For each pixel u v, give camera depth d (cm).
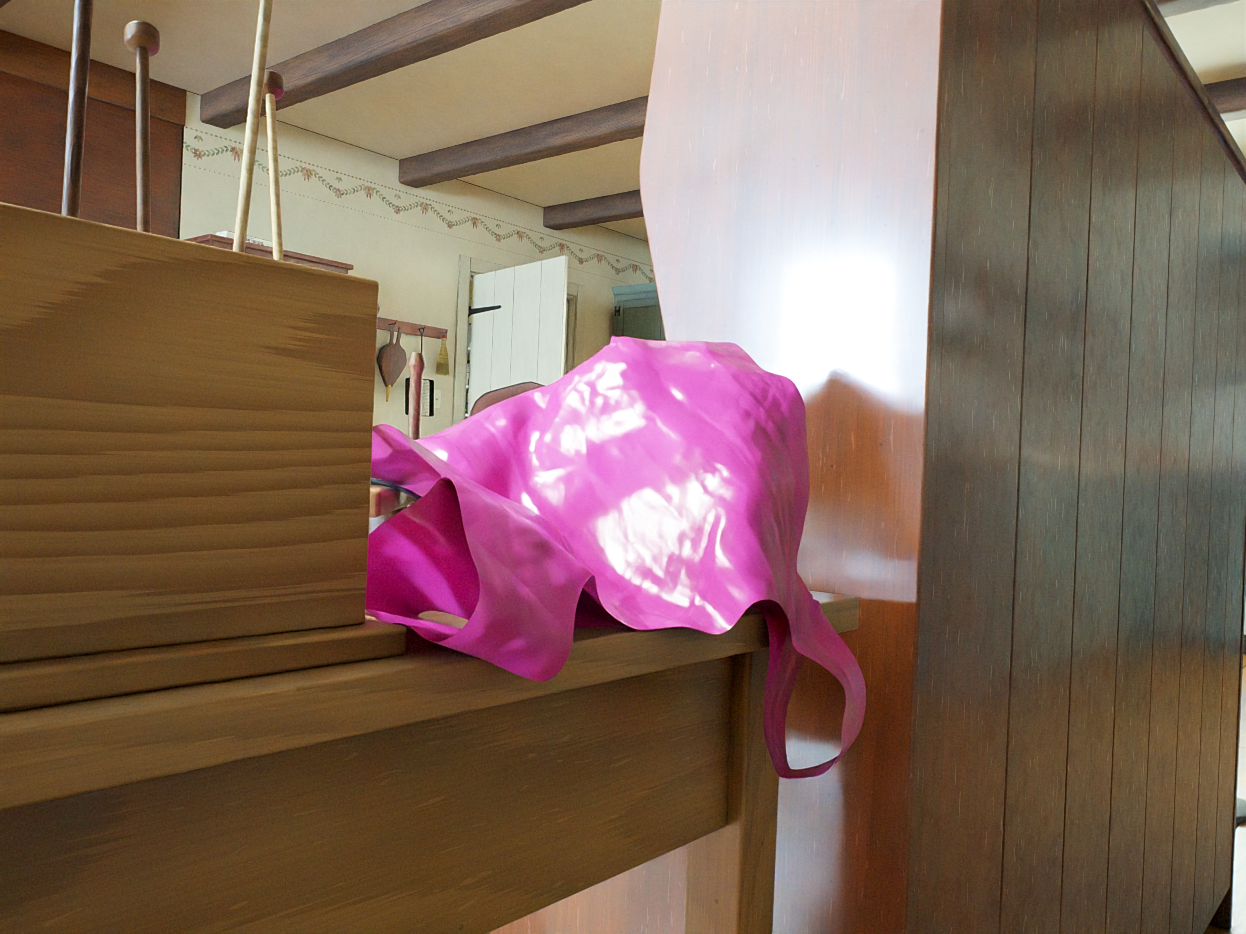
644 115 489.3
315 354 38.1
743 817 63.5
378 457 53.6
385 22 415.8
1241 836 235.3
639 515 58.8
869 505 72.3
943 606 73.7
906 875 70.0
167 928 35.9
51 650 31.2
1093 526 104.4
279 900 39.3
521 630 38.9
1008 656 85.2
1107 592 109.7
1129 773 120.3
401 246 614.1
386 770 43.1
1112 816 114.6
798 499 61.0
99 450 32.1
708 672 61.9
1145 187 117.0
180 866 36.2
